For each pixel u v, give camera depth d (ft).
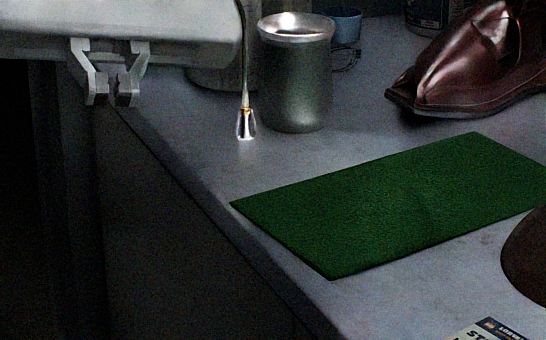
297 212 3.012
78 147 4.560
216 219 3.161
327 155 3.393
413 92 3.699
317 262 2.744
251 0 3.753
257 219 2.972
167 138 3.519
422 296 2.621
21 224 9.309
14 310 8.027
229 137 3.525
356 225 2.944
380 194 3.119
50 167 4.838
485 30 3.673
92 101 2.390
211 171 3.286
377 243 2.849
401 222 2.959
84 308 4.879
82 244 4.748
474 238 2.890
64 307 5.153
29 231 9.192
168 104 3.797
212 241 3.239
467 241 2.875
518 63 3.754
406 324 2.507
